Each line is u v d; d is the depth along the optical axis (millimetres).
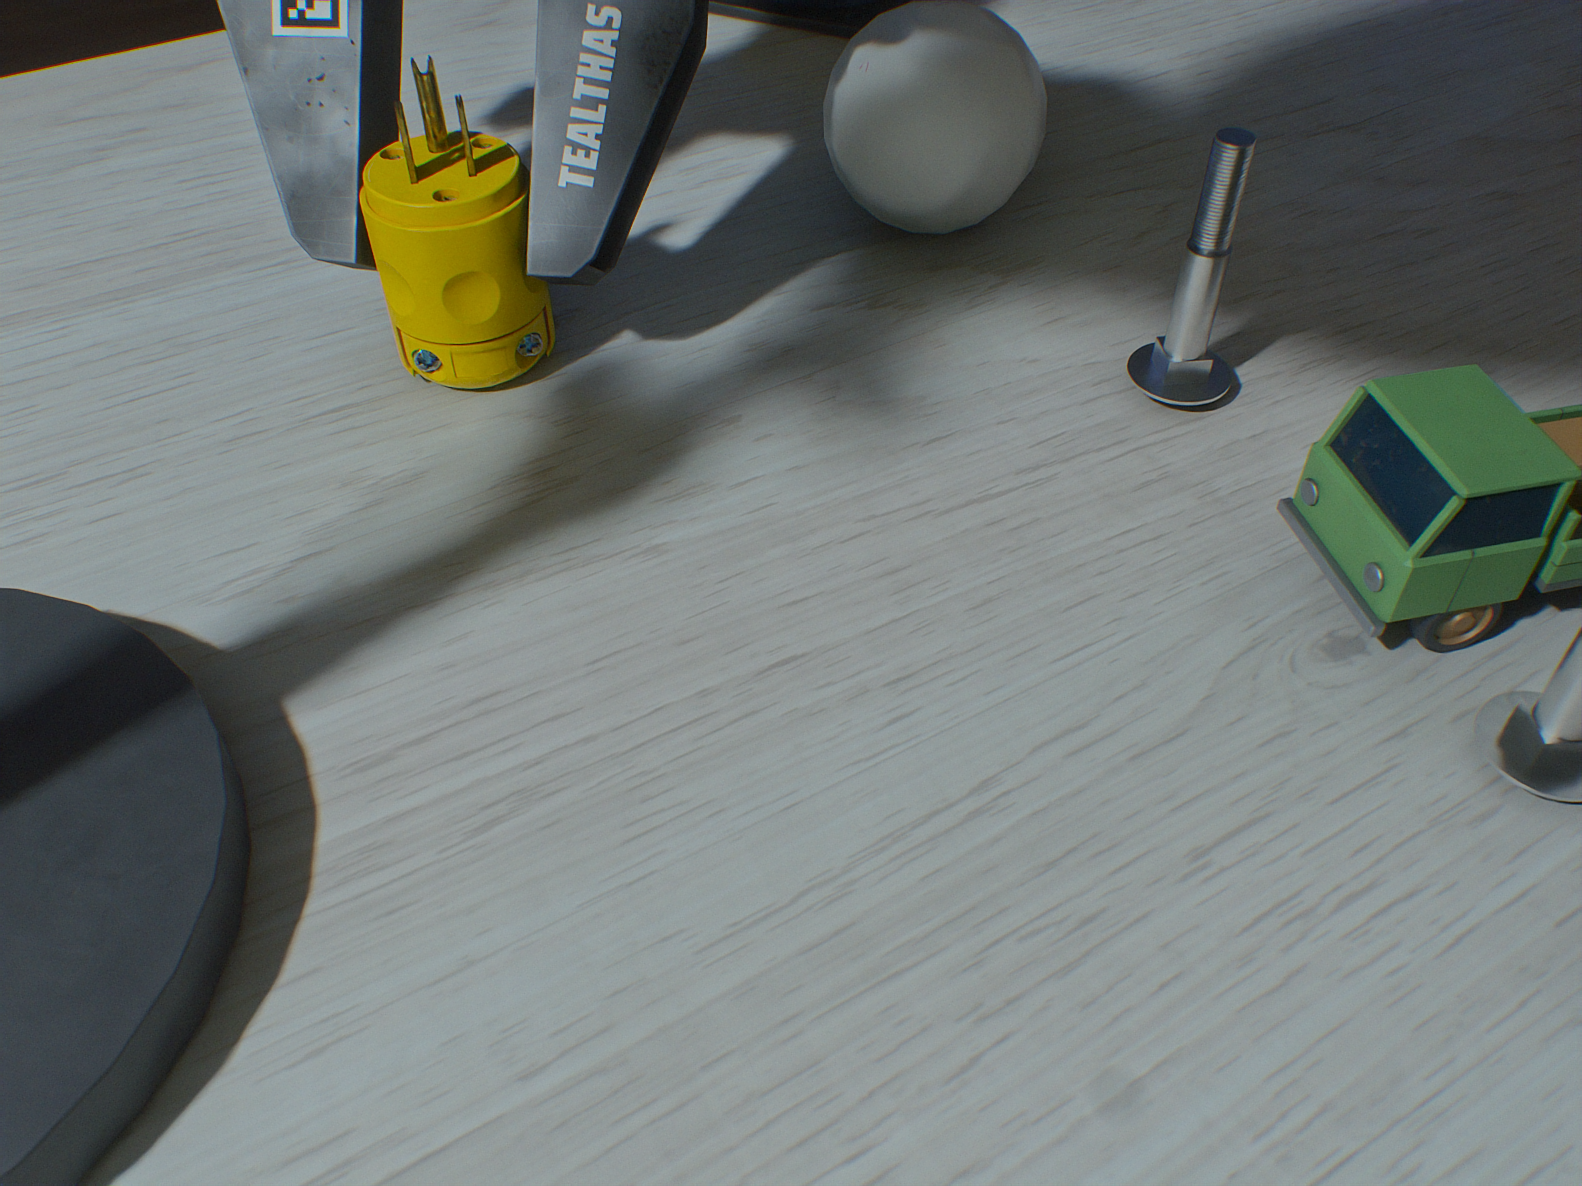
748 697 260
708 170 406
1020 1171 196
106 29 2209
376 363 337
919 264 369
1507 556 250
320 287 362
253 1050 210
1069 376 333
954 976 218
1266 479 305
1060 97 440
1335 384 330
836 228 382
